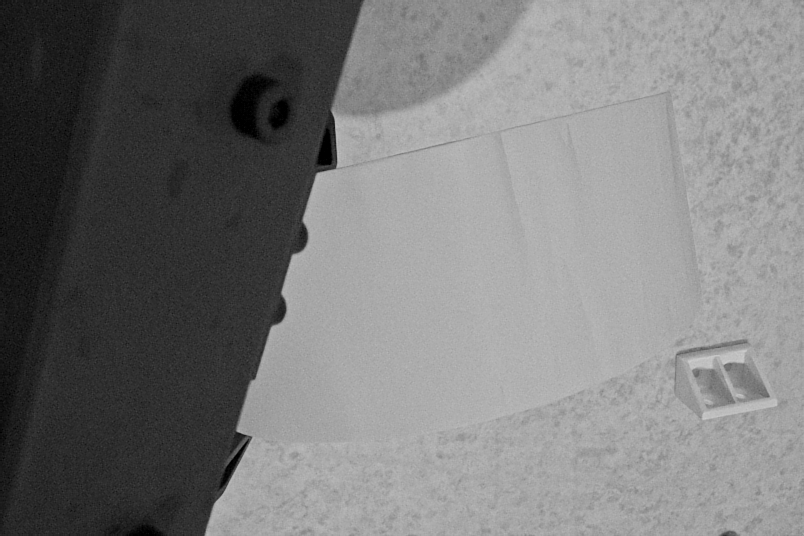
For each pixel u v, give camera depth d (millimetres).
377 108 268
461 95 272
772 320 331
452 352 87
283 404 96
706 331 326
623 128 93
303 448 308
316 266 87
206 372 50
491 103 275
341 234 85
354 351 89
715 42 284
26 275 52
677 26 279
